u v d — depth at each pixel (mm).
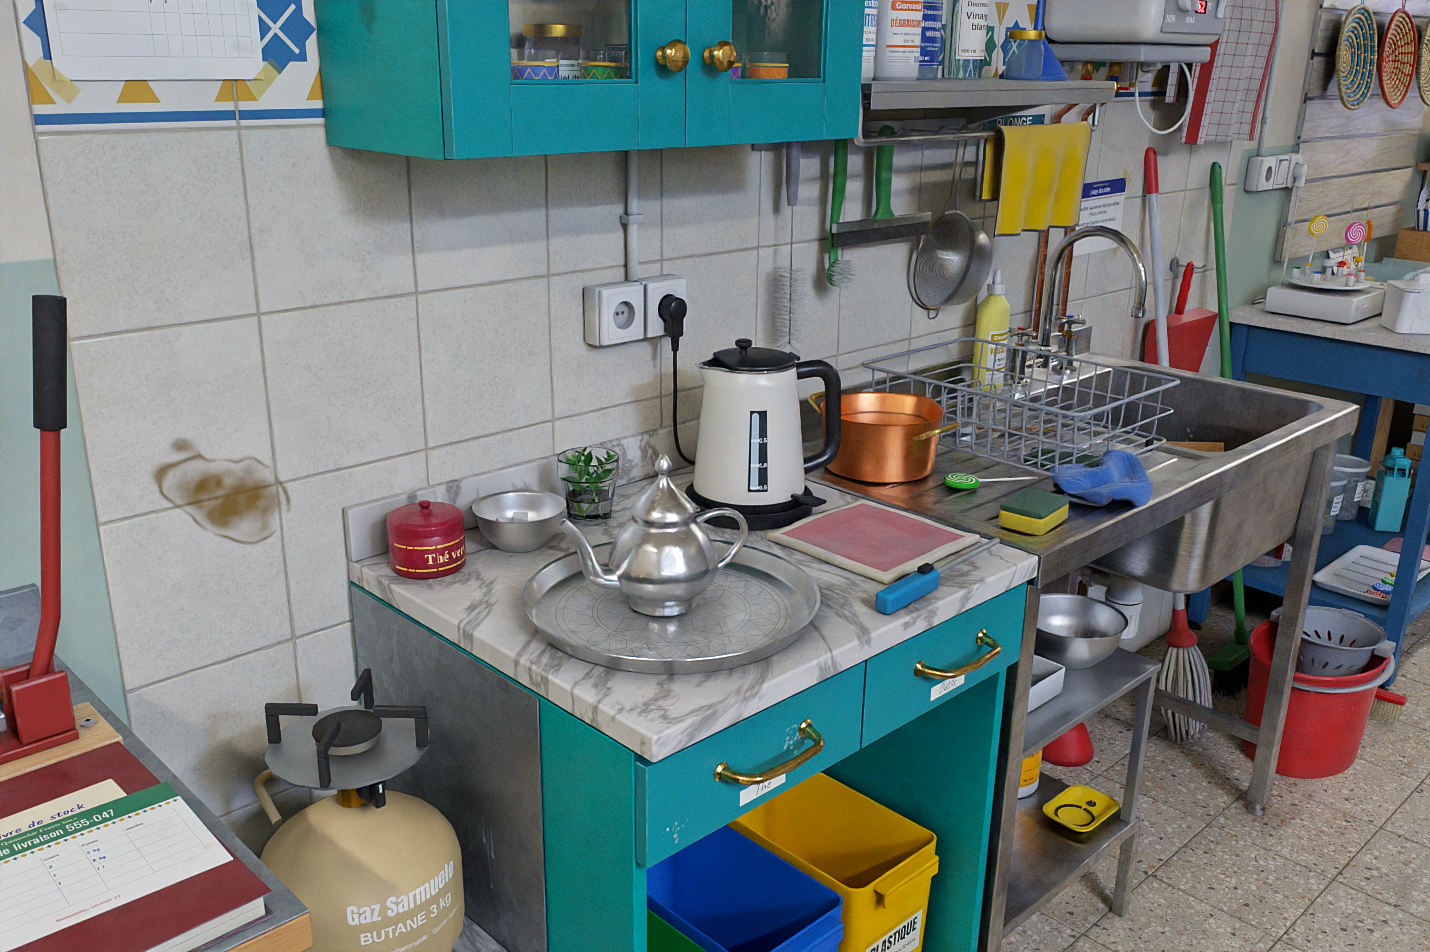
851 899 1684
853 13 1569
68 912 883
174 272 1323
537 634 1363
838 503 1774
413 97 1252
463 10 1192
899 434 1841
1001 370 2344
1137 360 2916
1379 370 2976
